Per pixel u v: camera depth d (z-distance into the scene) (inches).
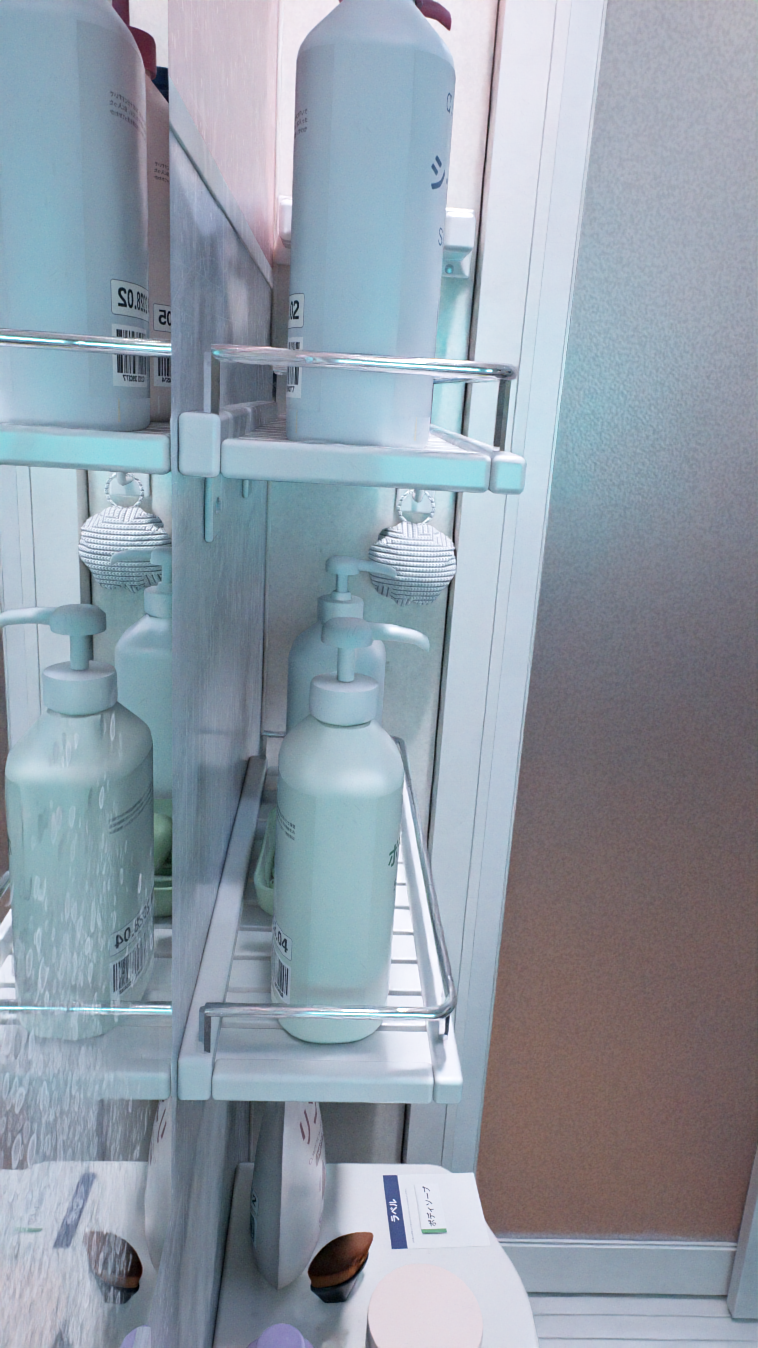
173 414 13.36
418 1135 40.64
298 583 34.73
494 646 34.43
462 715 35.19
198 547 16.51
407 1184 33.34
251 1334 27.90
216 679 20.24
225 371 19.40
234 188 19.65
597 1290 47.41
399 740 30.21
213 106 16.11
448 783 35.97
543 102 29.46
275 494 33.76
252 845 25.13
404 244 14.25
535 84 29.31
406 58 13.55
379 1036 18.45
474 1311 26.82
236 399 21.79
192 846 17.57
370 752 17.07
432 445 17.95
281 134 30.49
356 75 13.58
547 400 34.83
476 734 35.44
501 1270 30.39
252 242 23.59
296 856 17.11
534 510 35.98
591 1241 46.74
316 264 14.40
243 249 21.94
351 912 17.24
